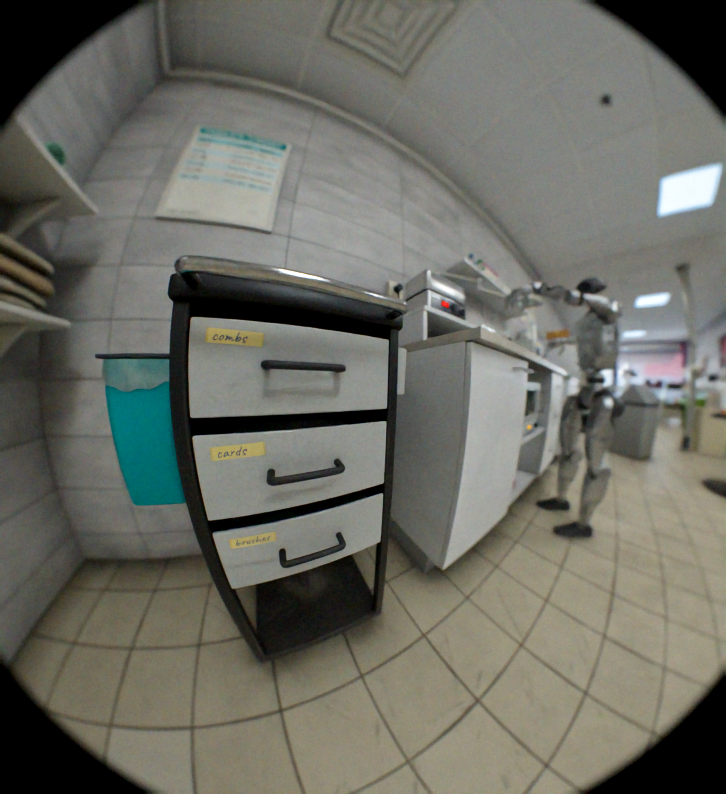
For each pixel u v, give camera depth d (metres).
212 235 0.463
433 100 0.495
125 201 0.277
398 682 0.213
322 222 0.646
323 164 0.605
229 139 0.387
